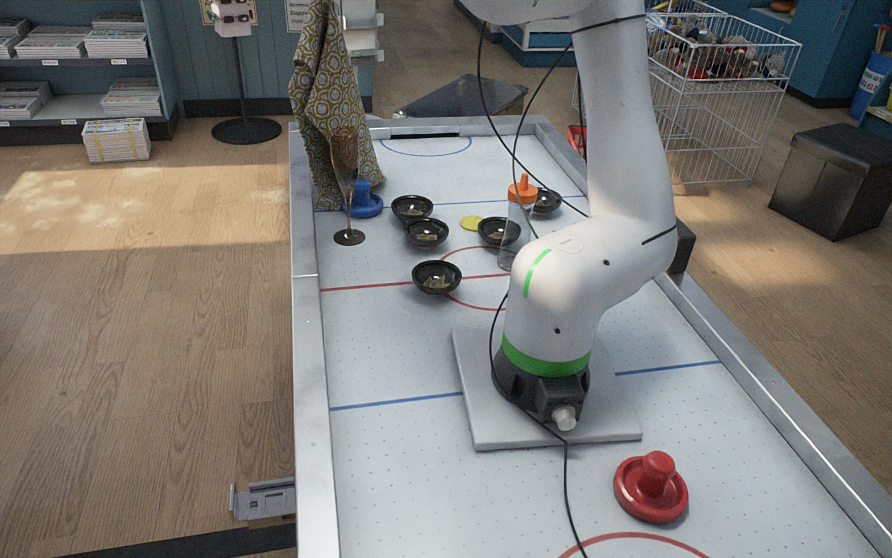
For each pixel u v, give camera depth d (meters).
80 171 3.118
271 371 2.040
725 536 0.782
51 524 1.562
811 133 2.939
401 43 5.354
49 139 3.335
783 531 0.793
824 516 0.814
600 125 0.885
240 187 3.066
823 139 2.884
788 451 0.900
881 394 2.103
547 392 0.854
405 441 0.878
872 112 4.055
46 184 2.988
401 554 0.740
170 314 2.249
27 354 2.046
